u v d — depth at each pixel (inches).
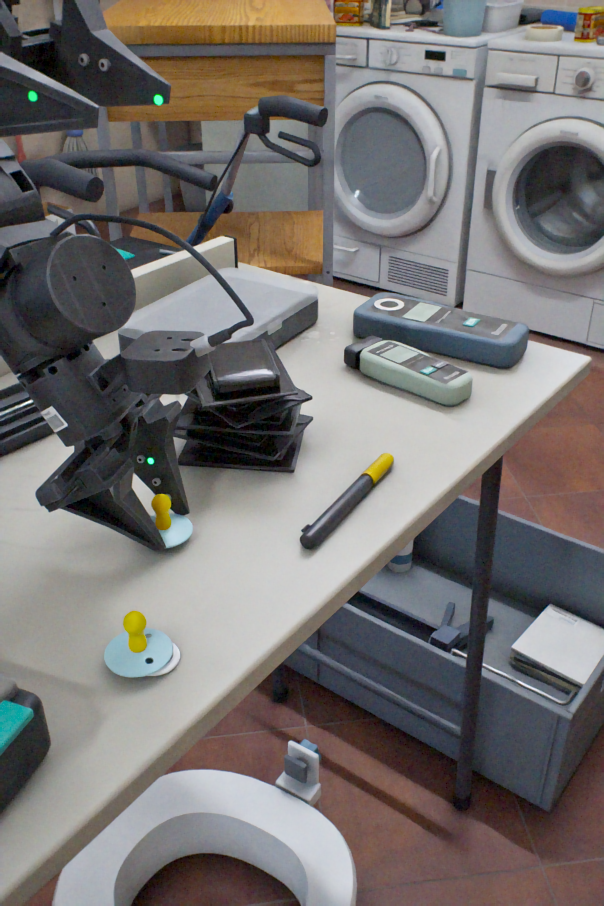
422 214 113.51
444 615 64.80
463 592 68.56
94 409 23.61
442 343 36.61
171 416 25.75
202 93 72.53
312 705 60.84
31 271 21.08
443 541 69.70
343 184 119.40
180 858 51.18
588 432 91.85
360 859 51.07
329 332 39.04
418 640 53.90
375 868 50.59
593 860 50.98
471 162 109.46
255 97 72.82
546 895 49.19
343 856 46.92
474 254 112.20
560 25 104.94
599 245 100.43
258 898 49.11
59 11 133.49
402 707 52.48
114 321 21.54
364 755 57.26
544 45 96.08
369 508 27.71
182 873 50.39
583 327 107.56
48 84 16.49
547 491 82.72
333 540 26.33
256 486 28.78
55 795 18.86
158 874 50.35
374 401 33.63
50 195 145.05
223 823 49.48
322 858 46.83
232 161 63.70
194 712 20.77
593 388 100.12
